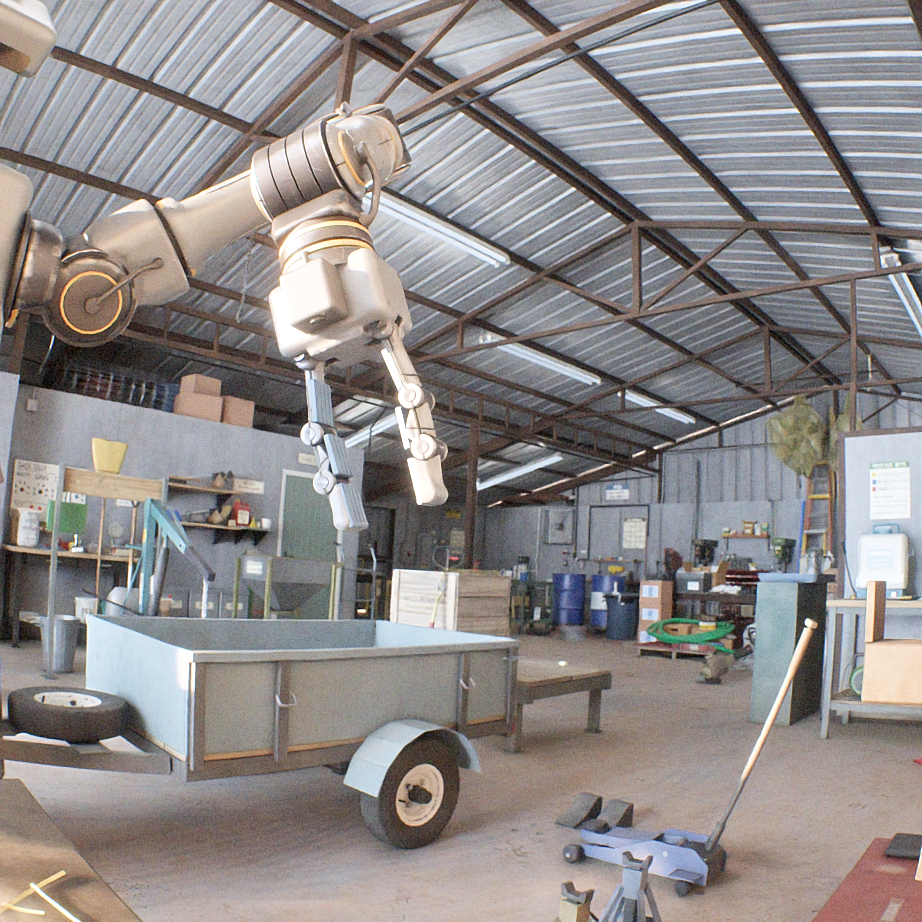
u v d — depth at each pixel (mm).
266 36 4415
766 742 4183
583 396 11614
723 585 10074
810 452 10565
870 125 3984
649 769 3639
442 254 7366
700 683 6725
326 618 8943
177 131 5122
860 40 3154
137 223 655
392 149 657
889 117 3797
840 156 4520
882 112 3770
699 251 7632
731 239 6259
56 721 1953
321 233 449
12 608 6167
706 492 13834
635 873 1710
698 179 5769
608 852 2301
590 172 6249
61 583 6568
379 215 6603
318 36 4502
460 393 10889
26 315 6063
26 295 601
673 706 5508
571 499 15986
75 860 258
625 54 4136
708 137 4968
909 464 4616
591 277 8193
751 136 4728
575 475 15914
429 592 4837
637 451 14893
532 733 4487
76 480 5007
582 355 10139
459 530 16826
